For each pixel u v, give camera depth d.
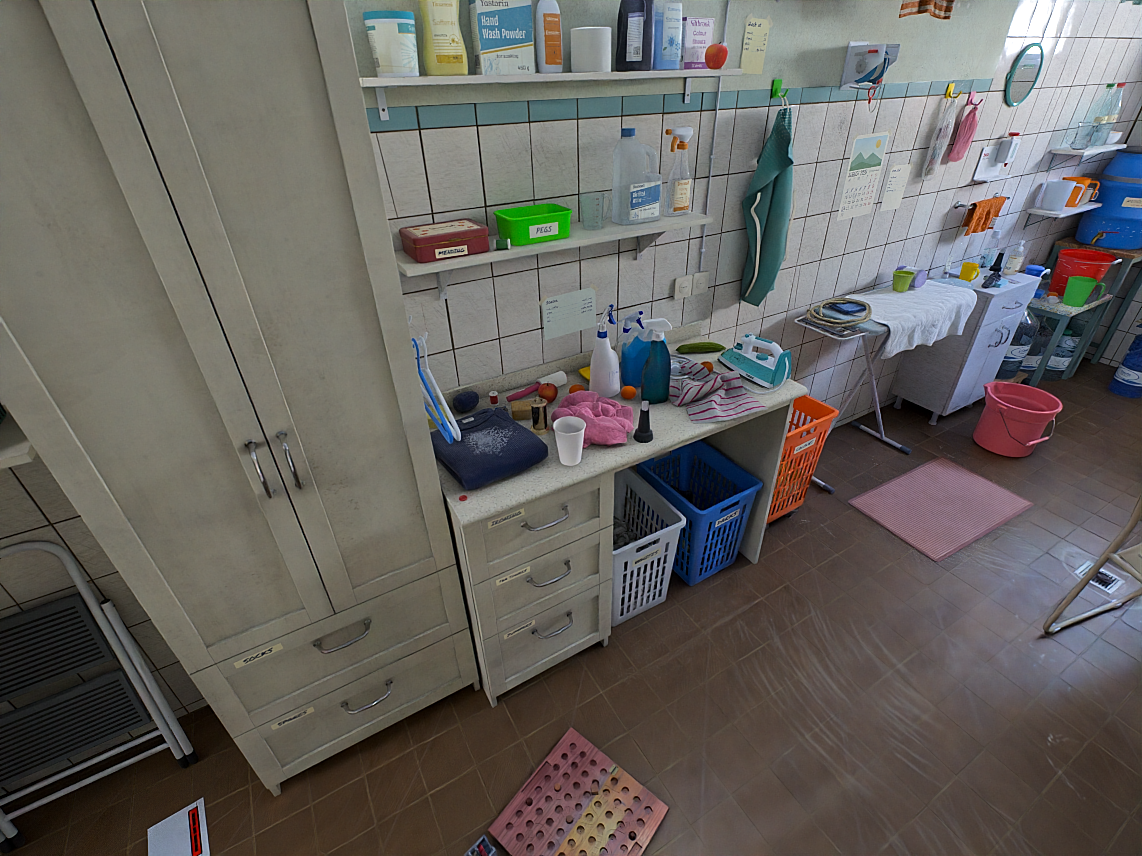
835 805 1.572
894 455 2.980
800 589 2.226
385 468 1.288
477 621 1.594
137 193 0.836
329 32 0.865
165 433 1.015
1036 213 3.142
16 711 1.442
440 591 1.565
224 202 0.902
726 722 1.778
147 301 0.911
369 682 1.576
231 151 0.877
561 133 1.584
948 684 1.871
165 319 0.935
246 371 1.030
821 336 2.717
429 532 1.434
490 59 1.321
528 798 1.580
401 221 1.473
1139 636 2.011
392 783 1.647
